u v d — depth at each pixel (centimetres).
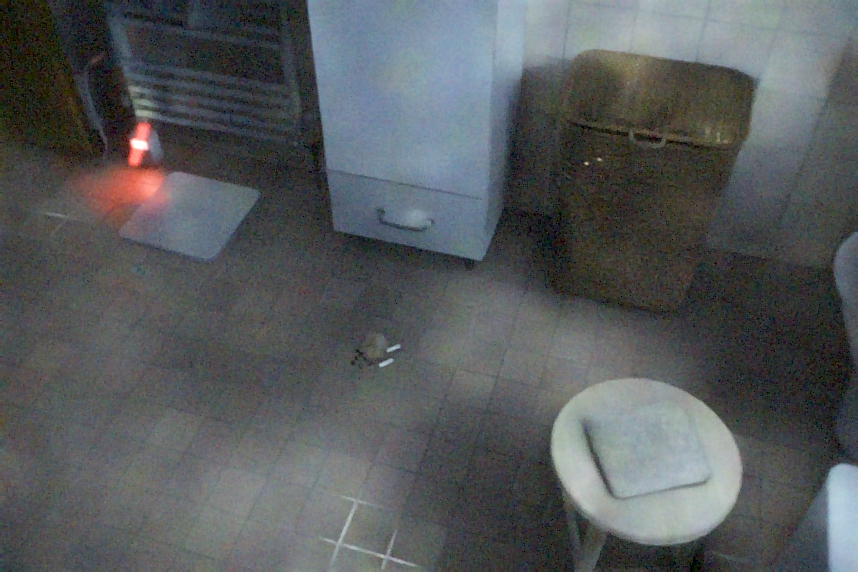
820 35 180.2
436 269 222.5
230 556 166.2
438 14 166.2
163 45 236.0
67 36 244.4
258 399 193.0
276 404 192.0
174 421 188.9
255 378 197.3
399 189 201.6
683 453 130.6
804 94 190.2
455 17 165.6
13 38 232.5
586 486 129.3
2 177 250.8
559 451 133.7
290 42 213.1
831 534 108.4
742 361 200.1
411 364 200.0
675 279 201.0
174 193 241.4
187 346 204.3
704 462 129.5
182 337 206.3
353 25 173.8
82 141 253.2
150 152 249.5
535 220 236.0
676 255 194.9
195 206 237.3
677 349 202.8
